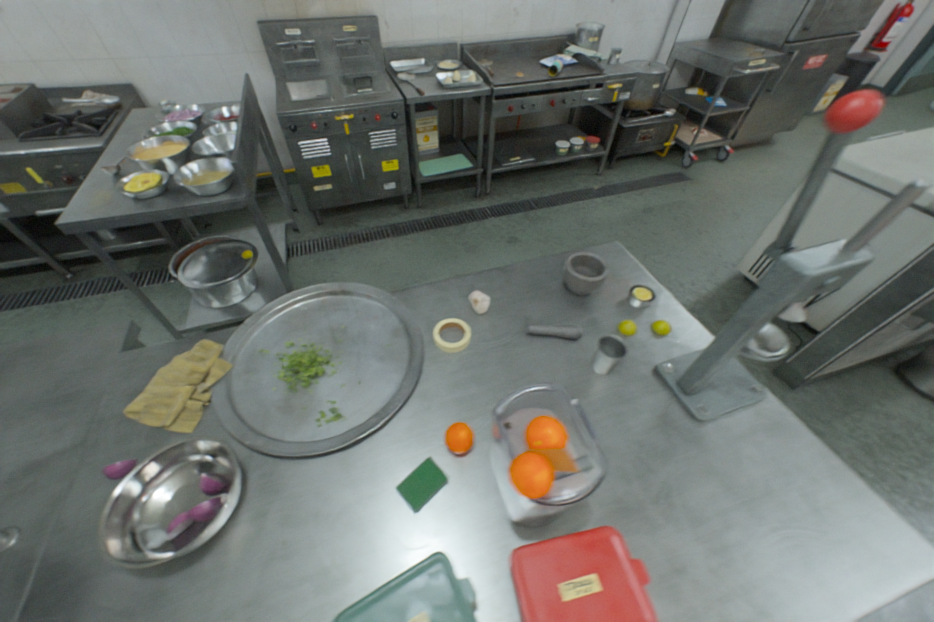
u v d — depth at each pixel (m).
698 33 3.402
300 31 2.513
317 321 1.080
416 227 2.922
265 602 0.651
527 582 0.601
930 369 1.883
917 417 1.854
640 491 0.772
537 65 2.905
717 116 3.707
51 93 2.445
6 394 0.968
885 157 1.843
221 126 2.019
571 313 1.106
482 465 0.808
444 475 0.770
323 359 0.976
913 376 1.947
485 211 3.115
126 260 2.626
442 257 2.657
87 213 1.531
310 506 0.751
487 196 3.204
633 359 0.995
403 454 0.823
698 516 0.742
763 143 3.911
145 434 0.853
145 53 2.456
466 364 0.984
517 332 1.057
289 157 3.168
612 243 1.332
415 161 2.779
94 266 2.581
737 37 3.398
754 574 0.682
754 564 0.691
